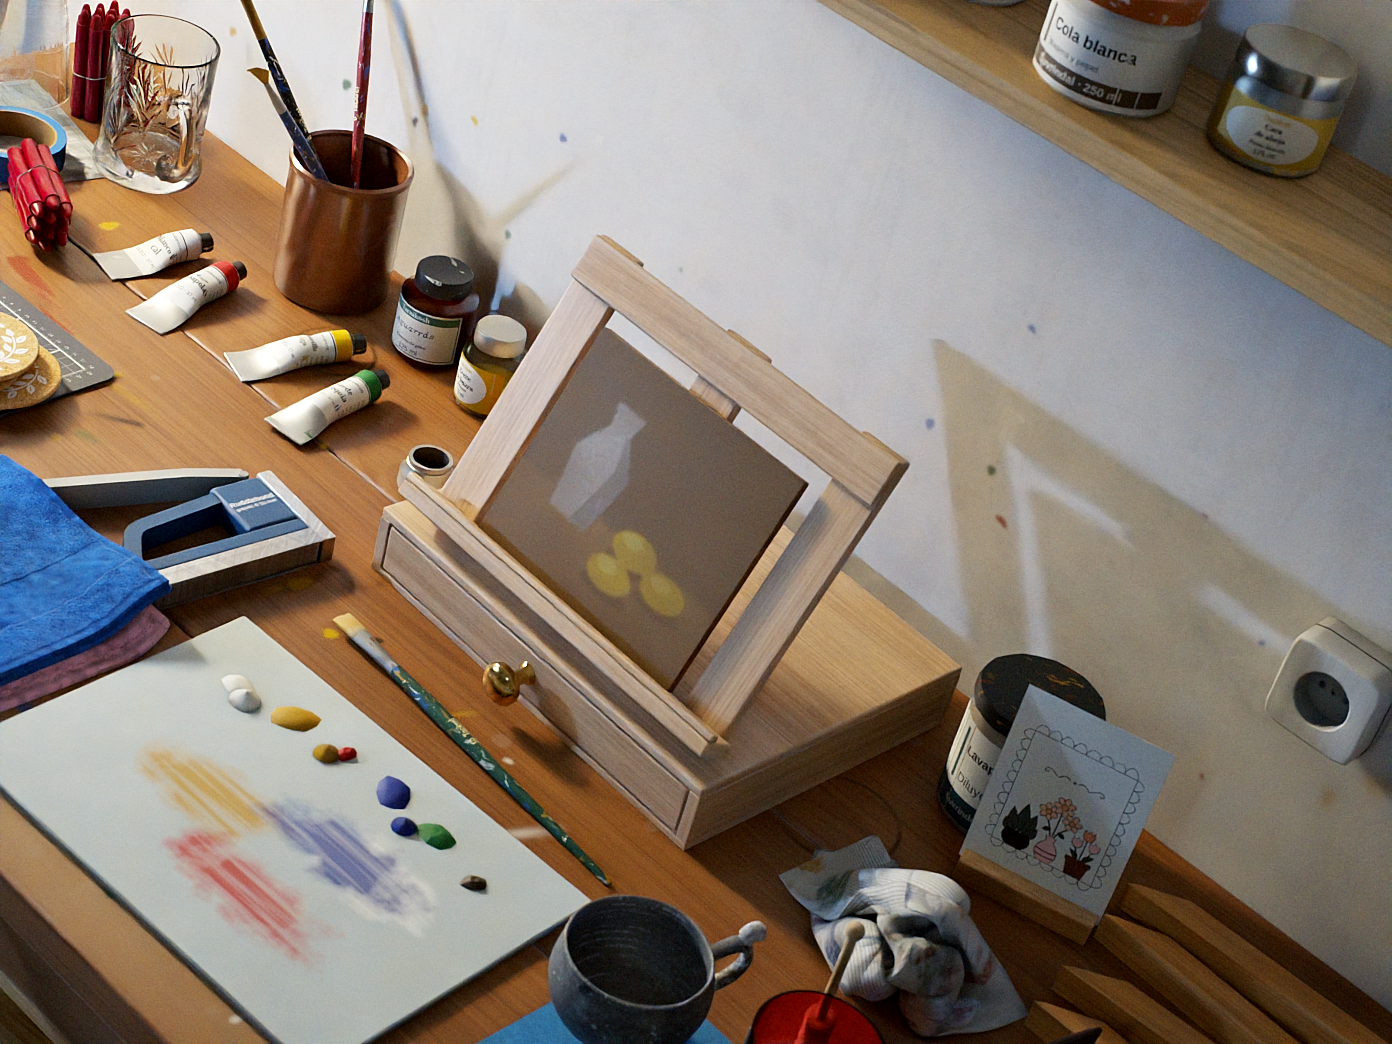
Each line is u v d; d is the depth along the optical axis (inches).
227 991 59.19
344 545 74.17
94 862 61.45
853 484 65.50
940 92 69.86
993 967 64.26
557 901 64.17
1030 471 71.71
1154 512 69.29
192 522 72.56
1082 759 66.26
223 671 68.12
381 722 68.36
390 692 69.43
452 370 82.98
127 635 68.07
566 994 58.99
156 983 59.19
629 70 77.37
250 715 66.98
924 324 72.67
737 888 66.49
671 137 77.04
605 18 77.39
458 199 84.26
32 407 75.86
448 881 63.81
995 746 68.49
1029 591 73.03
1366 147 61.86
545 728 69.78
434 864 64.17
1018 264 69.84
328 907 62.11
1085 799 66.70
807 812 69.59
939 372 72.83
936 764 72.61
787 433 66.69
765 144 74.63
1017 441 71.70
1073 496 70.96
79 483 72.09
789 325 76.13
